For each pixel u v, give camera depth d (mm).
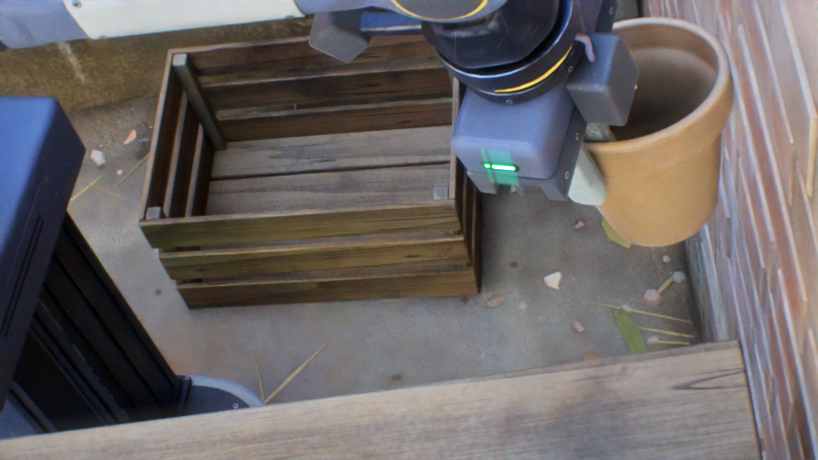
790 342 1038
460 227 2062
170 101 2238
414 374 2161
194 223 2084
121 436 1032
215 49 2250
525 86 675
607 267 2198
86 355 1647
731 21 1108
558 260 2220
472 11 608
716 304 1697
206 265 2178
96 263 1664
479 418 990
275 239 2110
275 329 2245
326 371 2190
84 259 1645
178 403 1905
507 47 639
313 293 2232
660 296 2150
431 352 2175
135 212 2414
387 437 995
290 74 2506
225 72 2296
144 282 2336
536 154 675
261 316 2262
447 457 979
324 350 2210
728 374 974
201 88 2319
